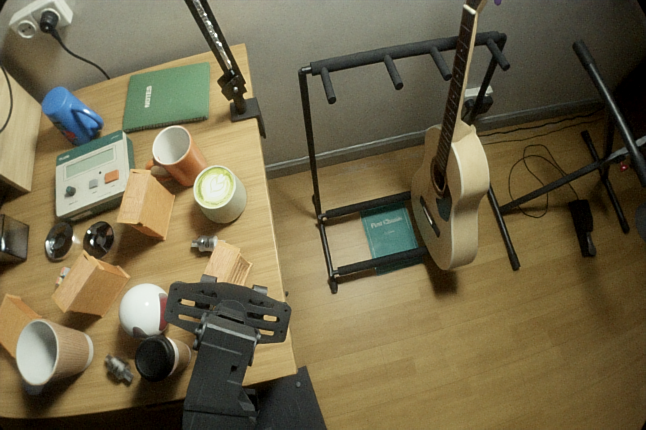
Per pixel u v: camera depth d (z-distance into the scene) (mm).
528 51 1083
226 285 384
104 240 637
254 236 642
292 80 986
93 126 700
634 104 1335
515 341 1255
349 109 1183
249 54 860
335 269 1362
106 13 645
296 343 1278
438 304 1309
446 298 1316
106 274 554
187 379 565
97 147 658
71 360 508
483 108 1240
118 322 596
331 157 1439
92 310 561
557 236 1379
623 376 1185
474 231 1026
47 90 767
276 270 620
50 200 678
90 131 707
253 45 836
